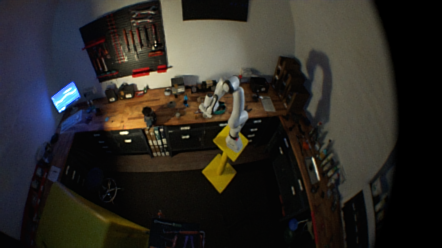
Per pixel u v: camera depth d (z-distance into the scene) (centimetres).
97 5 130.6
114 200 208.7
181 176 225.0
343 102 72.3
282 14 128.2
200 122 180.5
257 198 183.4
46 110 177.6
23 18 57.9
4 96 68.7
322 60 97.4
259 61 188.3
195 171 227.1
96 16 140.7
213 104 142.3
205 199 198.3
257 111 176.7
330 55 77.0
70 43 158.6
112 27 153.1
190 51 186.1
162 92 219.6
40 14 85.9
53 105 197.9
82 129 195.1
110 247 78.6
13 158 94.3
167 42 176.8
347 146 69.6
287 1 112.0
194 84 225.6
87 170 220.9
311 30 96.0
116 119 197.5
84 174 210.6
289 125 155.2
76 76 201.6
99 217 79.5
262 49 173.4
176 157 246.7
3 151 73.0
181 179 222.0
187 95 209.0
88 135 205.4
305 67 145.5
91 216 78.3
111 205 203.6
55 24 130.5
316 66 115.7
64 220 74.3
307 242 104.2
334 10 37.7
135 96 222.5
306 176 110.2
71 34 149.4
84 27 145.7
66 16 128.5
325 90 107.4
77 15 132.8
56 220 73.3
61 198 84.9
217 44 176.9
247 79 214.1
